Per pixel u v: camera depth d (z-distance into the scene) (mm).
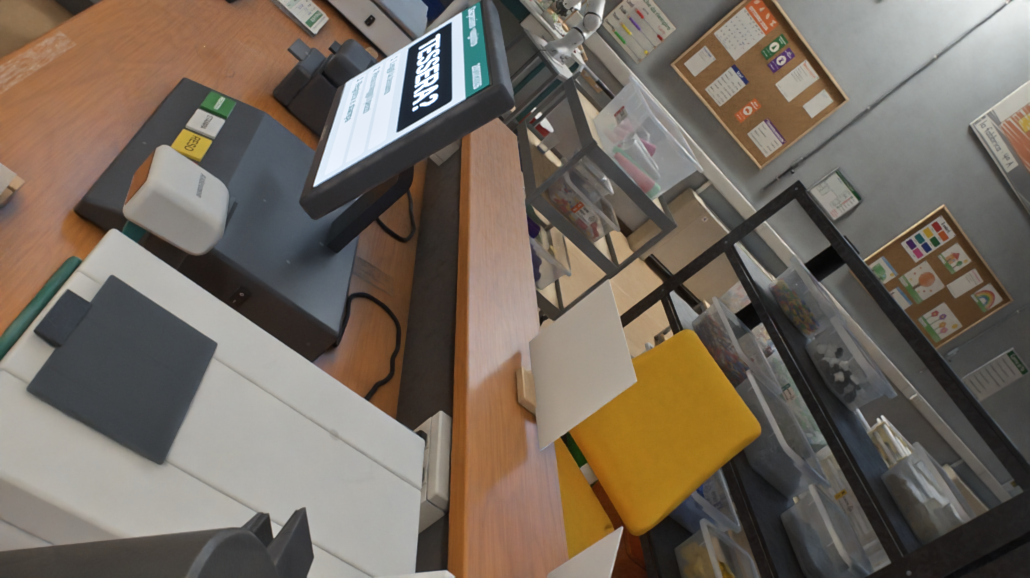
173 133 946
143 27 1122
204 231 661
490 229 1221
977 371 8168
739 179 6833
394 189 962
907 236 7225
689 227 6808
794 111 6506
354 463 544
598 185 4437
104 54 1006
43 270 715
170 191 634
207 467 446
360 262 1169
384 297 1158
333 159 846
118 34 1060
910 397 8245
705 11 6039
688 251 6940
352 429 566
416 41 1042
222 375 501
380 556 506
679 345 2070
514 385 939
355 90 1016
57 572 127
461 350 917
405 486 570
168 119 964
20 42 2371
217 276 838
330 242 997
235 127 1030
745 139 6619
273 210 957
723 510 4256
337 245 1000
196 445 450
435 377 974
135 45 1076
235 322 542
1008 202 7098
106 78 976
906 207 7072
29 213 745
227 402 489
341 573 472
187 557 126
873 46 6256
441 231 1306
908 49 6283
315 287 921
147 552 129
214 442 461
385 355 1061
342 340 1006
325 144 906
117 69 1007
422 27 1918
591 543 1992
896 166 6844
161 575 123
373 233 1261
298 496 485
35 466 370
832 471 4018
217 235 667
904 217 7127
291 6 1593
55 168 809
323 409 555
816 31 6167
